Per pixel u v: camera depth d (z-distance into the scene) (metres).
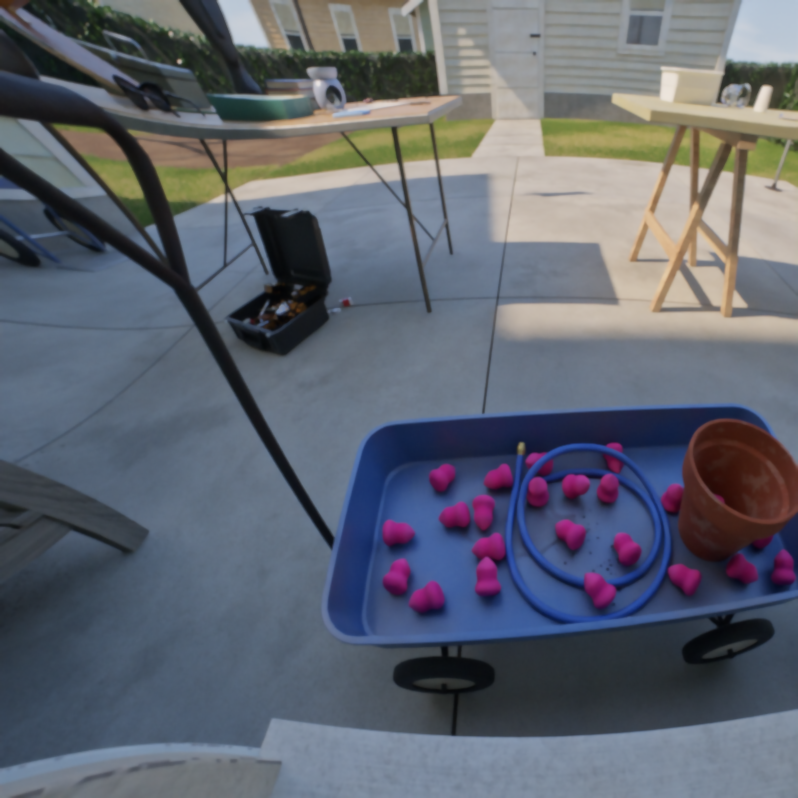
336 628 0.491
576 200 2.724
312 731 0.207
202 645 0.763
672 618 0.507
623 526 0.708
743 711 0.719
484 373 1.367
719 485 0.696
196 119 1.057
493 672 0.673
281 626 0.807
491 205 2.622
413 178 3.283
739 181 1.224
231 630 0.790
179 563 0.886
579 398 1.291
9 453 1.120
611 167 3.581
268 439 0.452
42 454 1.120
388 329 1.556
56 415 1.245
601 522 0.713
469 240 2.169
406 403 1.269
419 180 3.216
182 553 0.905
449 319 1.596
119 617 0.792
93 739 0.653
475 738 0.212
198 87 1.331
